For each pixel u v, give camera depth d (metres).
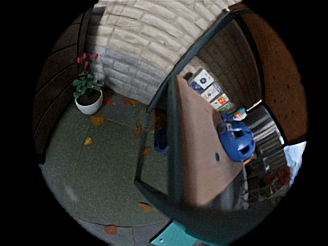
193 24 0.172
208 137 0.196
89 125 0.286
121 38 0.207
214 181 0.122
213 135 0.223
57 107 0.123
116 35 0.185
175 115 0.189
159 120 0.609
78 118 0.250
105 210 0.117
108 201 0.159
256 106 0.489
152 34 0.220
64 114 0.186
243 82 0.383
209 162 0.145
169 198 0.094
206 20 0.141
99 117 0.340
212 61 0.323
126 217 0.145
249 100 0.510
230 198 0.555
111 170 0.260
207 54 0.294
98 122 0.326
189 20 0.157
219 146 0.214
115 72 0.362
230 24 0.116
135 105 0.546
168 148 0.157
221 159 0.183
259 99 0.475
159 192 0.145
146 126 0.514
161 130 0.396
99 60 0.269
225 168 0.174
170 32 0.216
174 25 0.186
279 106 0.192
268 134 1.452
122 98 0.509
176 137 0.154
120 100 0.487
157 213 0.228
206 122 0.237
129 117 0.471
